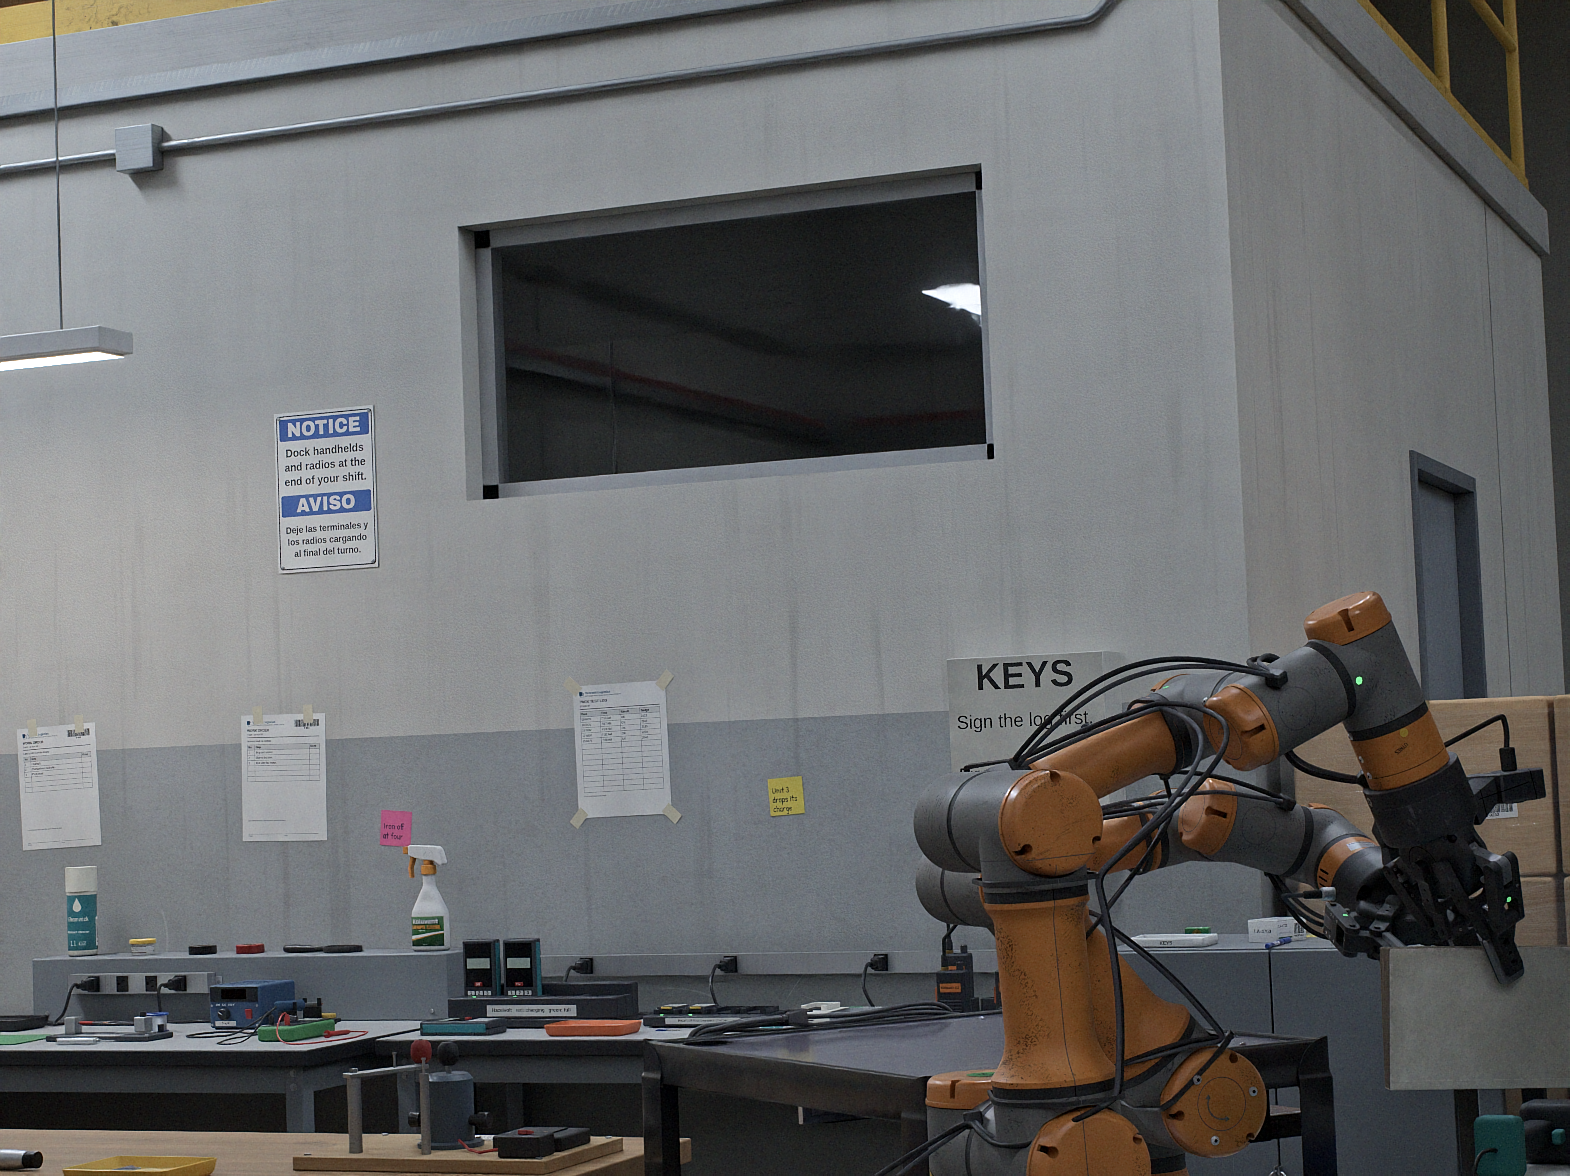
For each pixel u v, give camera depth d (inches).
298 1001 239.49
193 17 261.91
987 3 234.36
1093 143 230.51
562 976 245.38
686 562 242.53
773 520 239.69
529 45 250.10
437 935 245.08
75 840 264.62
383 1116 251.39
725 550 241.23
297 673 256.43
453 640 250.63
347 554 254.89
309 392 257.11
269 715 257.32
